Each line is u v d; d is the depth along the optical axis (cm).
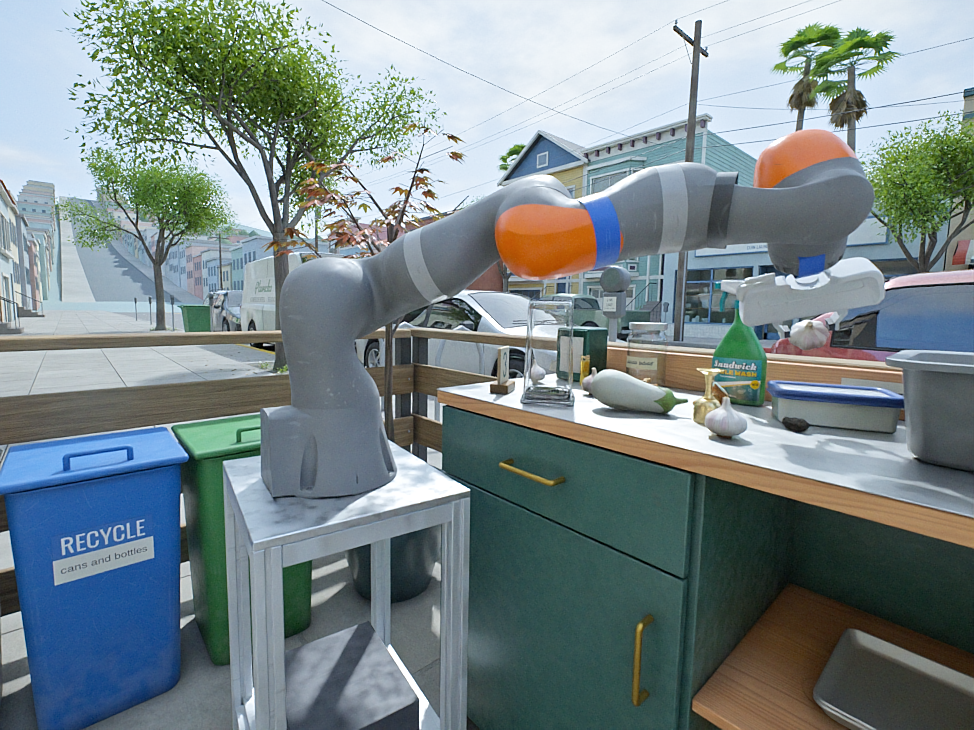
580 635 84.0
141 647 119.9
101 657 114.5
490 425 99.2
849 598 94.6
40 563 104.8
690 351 124.5
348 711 91.7
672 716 71.4
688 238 69.2
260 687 70.3
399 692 96.4
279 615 70.9
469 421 104.4
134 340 148.3
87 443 128.5
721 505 72.6
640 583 74.3
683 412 90.9
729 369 99.9
